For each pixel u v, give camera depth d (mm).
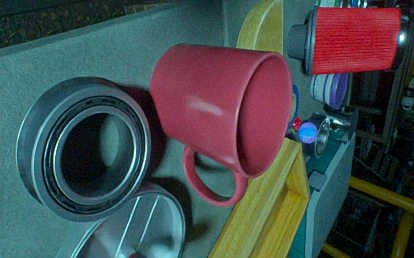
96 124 188
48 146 141
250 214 342
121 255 219
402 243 2131
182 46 216
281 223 456
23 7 769
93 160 192
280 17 300
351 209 6265
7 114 147
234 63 166
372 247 3297
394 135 2593
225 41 281
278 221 460
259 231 324
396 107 2444
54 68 160
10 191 156
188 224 295
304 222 507
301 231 525
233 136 155
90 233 179
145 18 201
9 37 756
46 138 139
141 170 190
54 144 143
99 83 179
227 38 281
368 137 2772
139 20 198
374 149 3799
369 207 4274
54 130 142
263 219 330
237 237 331
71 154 179
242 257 314
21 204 162
